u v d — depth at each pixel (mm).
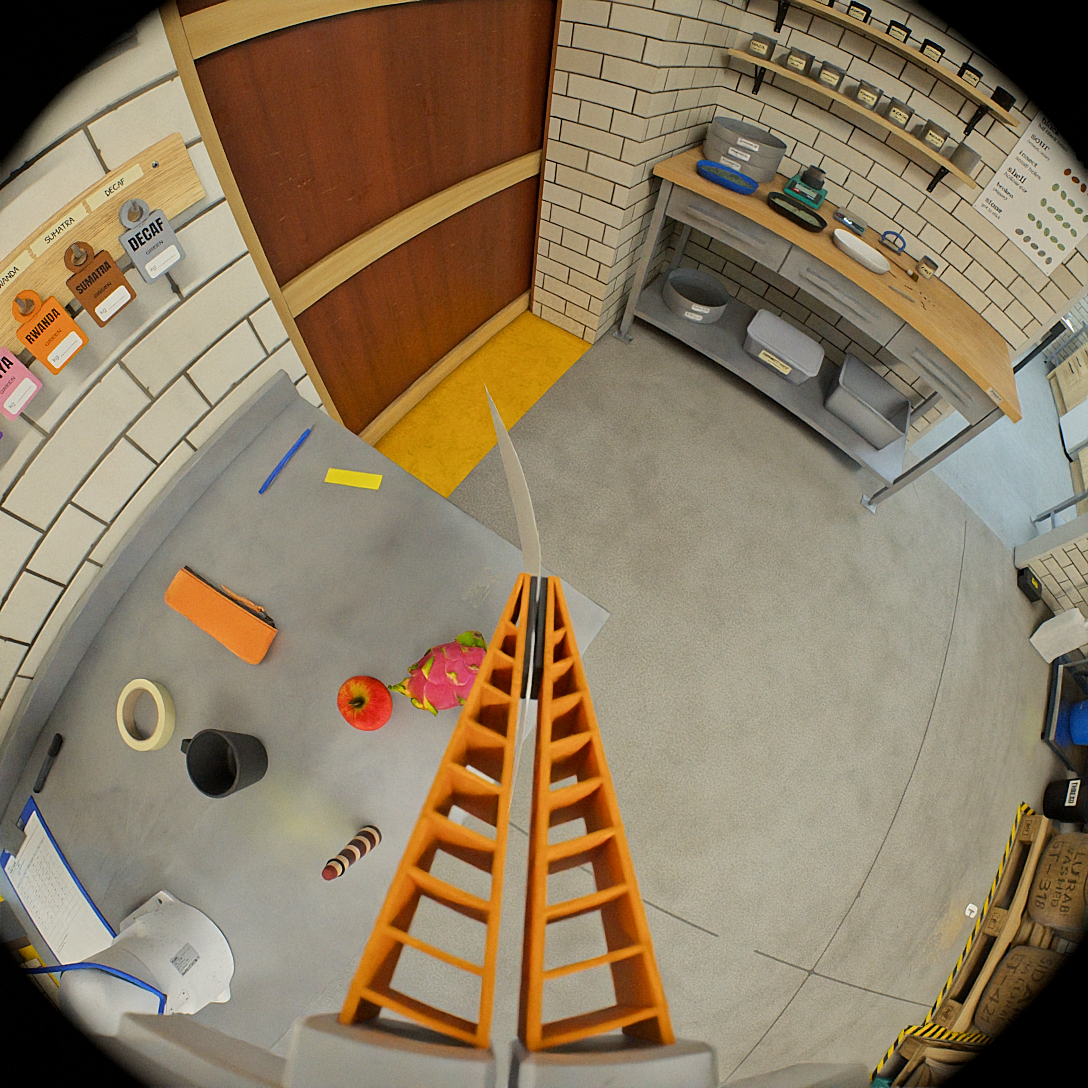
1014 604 1654
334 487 607
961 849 1187
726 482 1706
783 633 1499
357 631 539
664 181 1183
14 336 211
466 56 713
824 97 884
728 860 1201
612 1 618
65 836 361
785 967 1040
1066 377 2426
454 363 1750
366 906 416
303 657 520
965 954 970
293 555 566
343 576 562
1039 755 1344
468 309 1614
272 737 479
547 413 1748
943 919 1063
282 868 419
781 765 1326
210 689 489
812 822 1252
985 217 822
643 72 791
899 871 1168
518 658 93
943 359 1032
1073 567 1401
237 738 420
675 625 1481
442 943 1049
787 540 1638
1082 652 1586
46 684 407
